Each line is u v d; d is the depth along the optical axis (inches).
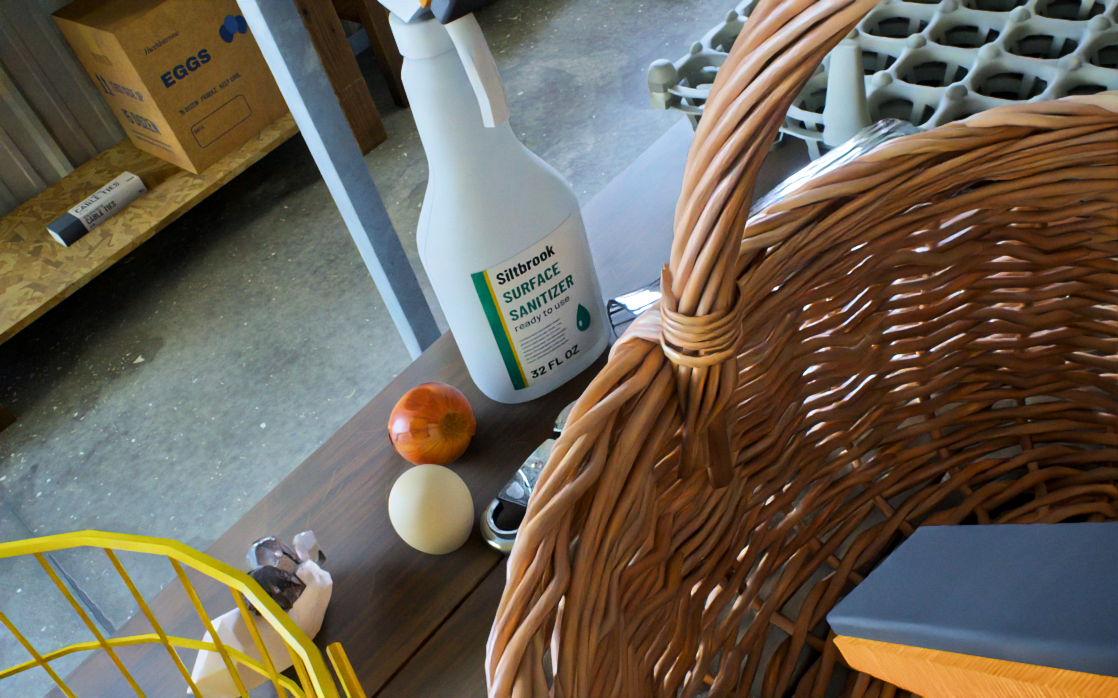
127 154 89.64
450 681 17.74
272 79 85.04
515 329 20.50
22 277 78.28
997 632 2.24
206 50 79.47
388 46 92.50
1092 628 2.04
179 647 19.86
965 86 23.19
